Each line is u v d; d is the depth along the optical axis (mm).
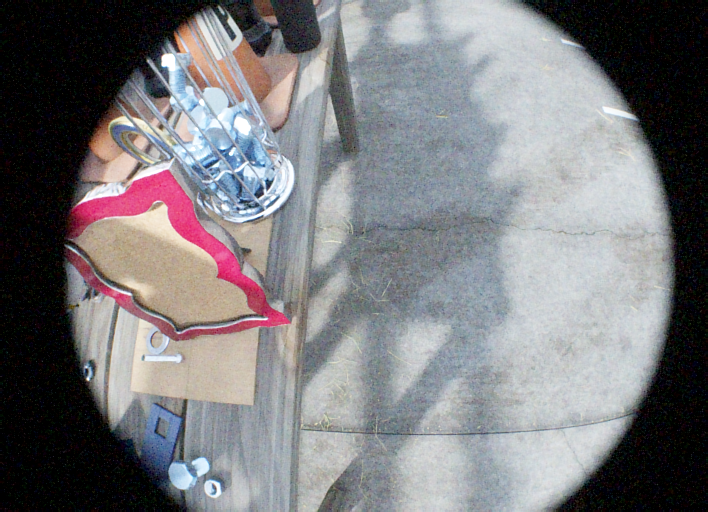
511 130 1117
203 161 270
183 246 194
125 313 330
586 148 1063
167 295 240
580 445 729
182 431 285
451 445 775
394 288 943
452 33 1370
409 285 941
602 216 960
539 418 772
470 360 848
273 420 277
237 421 279
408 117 1181
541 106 1152
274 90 419
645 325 817
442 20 1422
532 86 1197
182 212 163
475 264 945
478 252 958
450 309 904
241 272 218
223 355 298
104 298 341
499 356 844
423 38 1368
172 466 229
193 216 167
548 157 1060
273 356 298
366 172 1104
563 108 1142
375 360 873
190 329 284
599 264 904
